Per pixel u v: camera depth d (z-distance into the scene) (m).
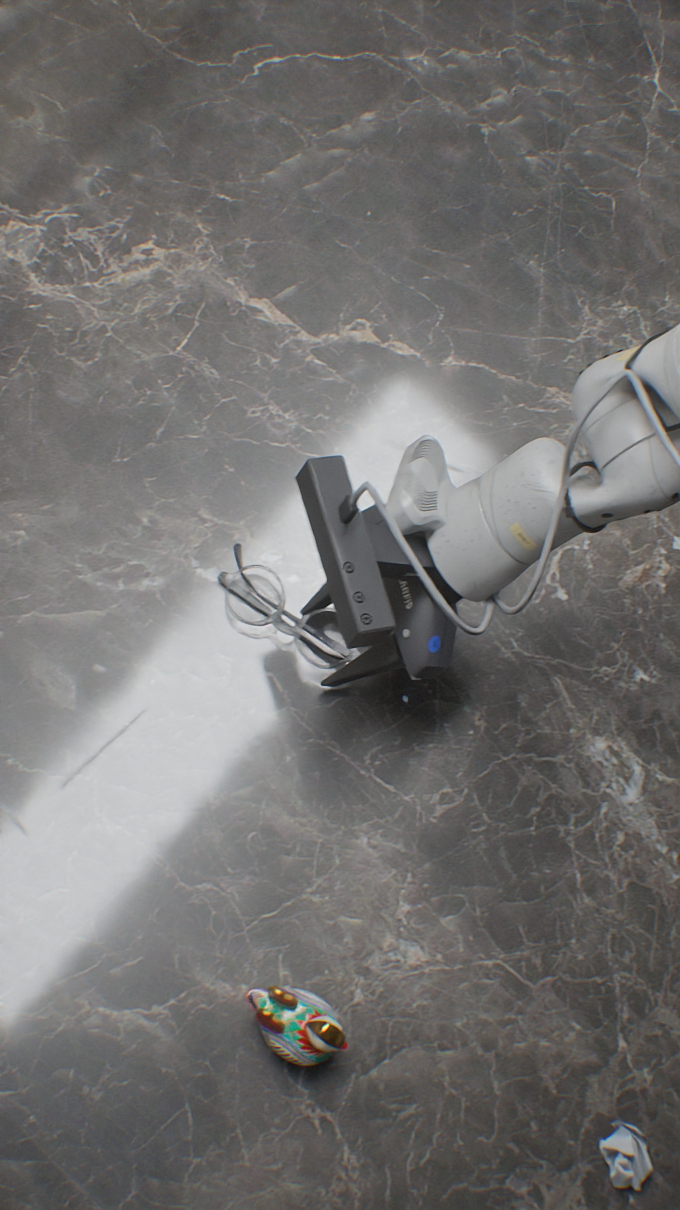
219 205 1.561
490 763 1.432
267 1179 1.310
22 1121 1.302
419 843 1.405
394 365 1.531
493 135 1.618
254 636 1.442
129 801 1.389
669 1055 1.374
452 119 1.618
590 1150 1.344
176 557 1.455
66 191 1.549
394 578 1.313
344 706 1.433
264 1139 1.320
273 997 1.318
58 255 1.528
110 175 1.559
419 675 1.354
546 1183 1.332
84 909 1.358
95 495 1.464
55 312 1.511
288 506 1.480
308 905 1.380
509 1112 1.347
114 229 1.542
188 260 1.541
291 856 1.390
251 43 1.620
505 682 1.455
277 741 1.418
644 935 1.402
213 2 1.630
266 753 1.414
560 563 1.492
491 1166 1.332
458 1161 1.331
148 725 1.409
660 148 1.636
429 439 1.340
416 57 1.636
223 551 1.461
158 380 1.502
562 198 1.605
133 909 1.363
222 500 1.475
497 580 1.313
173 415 1.494
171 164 1.569
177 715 1.415
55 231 1.535
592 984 1.385
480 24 1.657
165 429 1.489
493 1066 1.357
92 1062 1.323
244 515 1.473
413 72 1.630
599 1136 1.348
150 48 1.606
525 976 1.382
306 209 1.570
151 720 1.411
